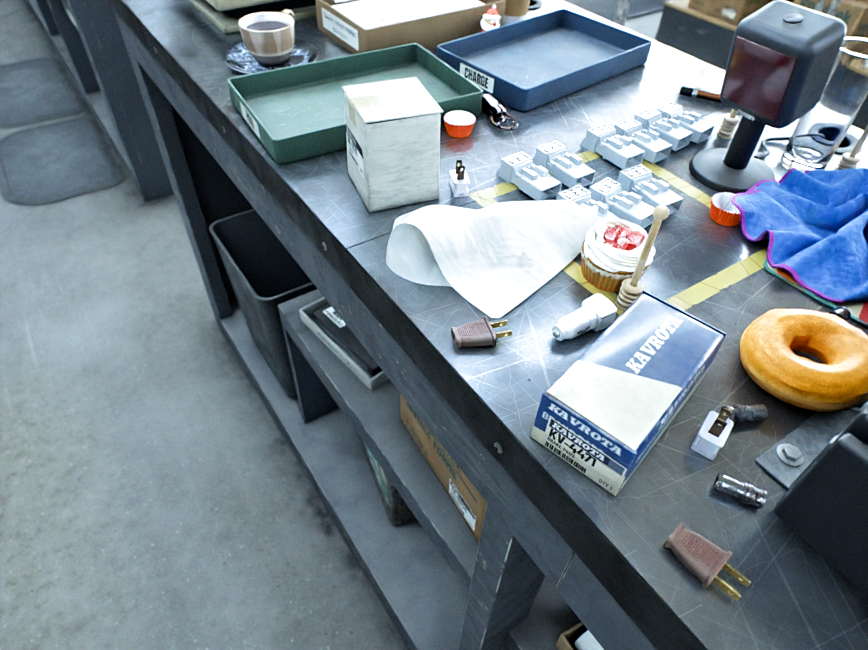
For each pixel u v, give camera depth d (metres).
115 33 1.952
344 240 0.612
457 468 0.871
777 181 0.715
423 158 0.623
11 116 2.794
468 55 0.941
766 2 3.256
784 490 0.426
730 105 0.669
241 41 0.969
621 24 2.271
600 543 0.404
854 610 0.369
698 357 0.440
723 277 0.587
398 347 0.600
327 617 1.301
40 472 1.525
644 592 0.381
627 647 0.442
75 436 1.602
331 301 0.735
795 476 0.430
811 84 0.604
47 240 2.179
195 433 1.620
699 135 0.762
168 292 2.004
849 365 0.456
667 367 0.432
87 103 2.899
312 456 1.471
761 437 0.457
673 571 0.383
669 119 0.765
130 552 1.388
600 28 0.987
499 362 0.502
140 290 2.007
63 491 1.490
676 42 3.528
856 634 0.359
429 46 0.965
